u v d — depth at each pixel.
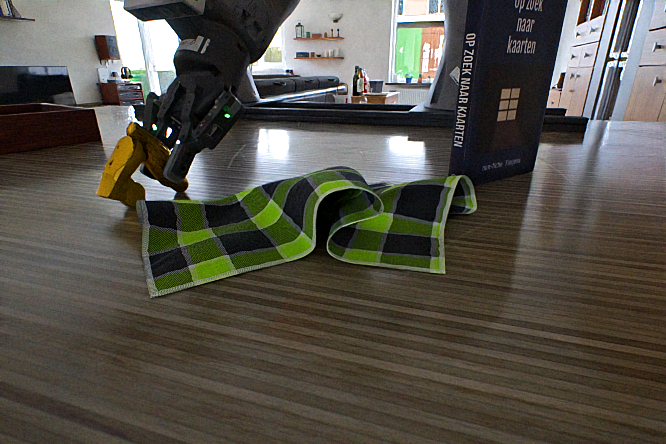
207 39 0.399
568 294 0.231
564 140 0.727
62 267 0.264
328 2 6.617
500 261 0.270
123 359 0.180
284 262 0.268
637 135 0.779
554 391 0.161
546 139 0.738
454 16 0.871
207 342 0.191
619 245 0.294
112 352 0.184
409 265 0.263
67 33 5.093
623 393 0.160
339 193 0.336
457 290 0.235
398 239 0.302
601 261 0.270
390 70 6.831
